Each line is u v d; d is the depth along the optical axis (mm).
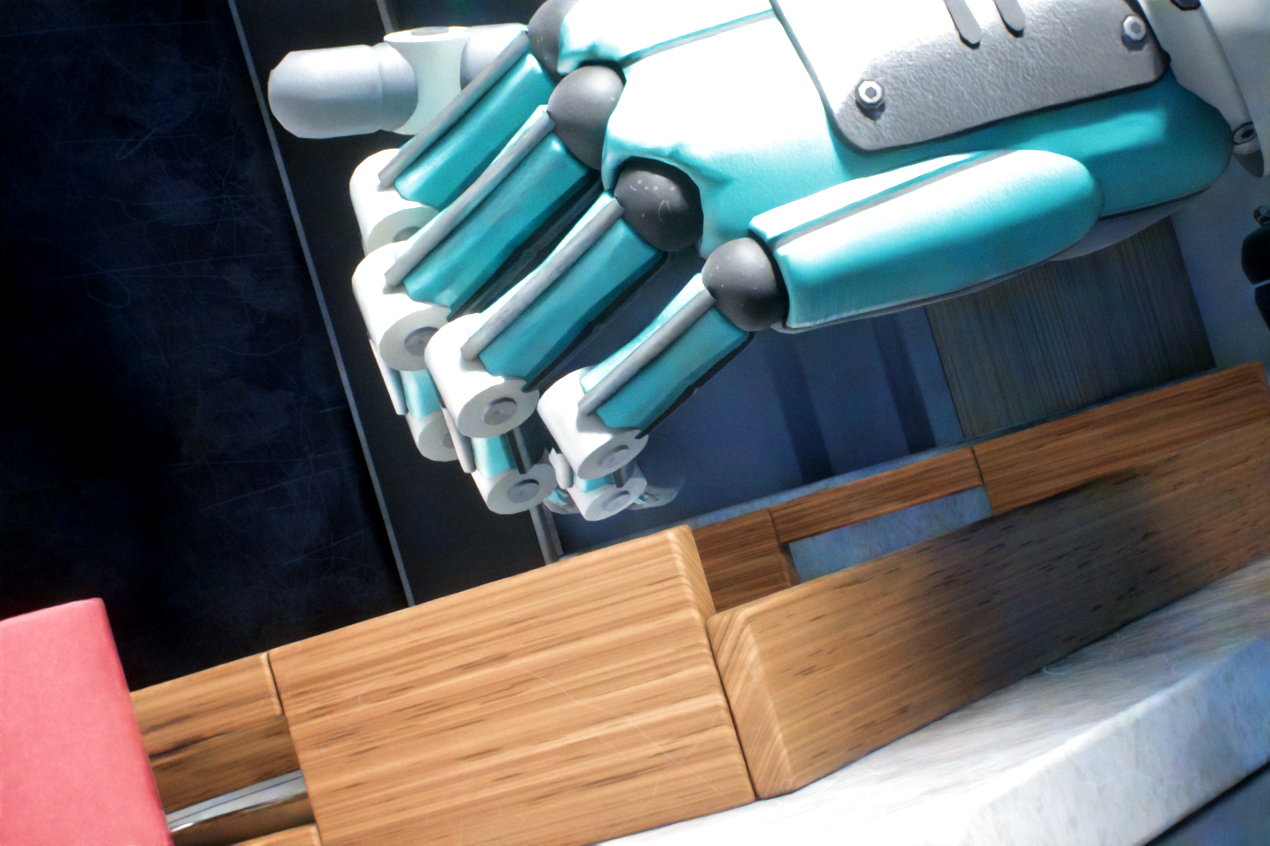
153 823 783
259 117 1804
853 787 745
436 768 819
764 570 1378
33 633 765
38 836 756
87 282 1627
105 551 1579
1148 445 1297
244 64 1806
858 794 724
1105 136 340
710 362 334
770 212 331
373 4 1753
